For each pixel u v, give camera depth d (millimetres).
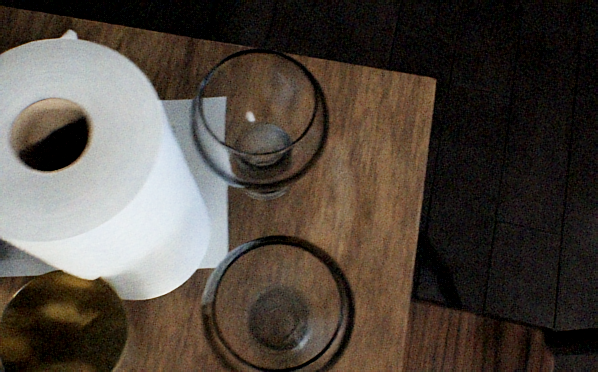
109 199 341
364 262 568
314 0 1407
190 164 591
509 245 1247
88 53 367
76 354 521
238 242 570
